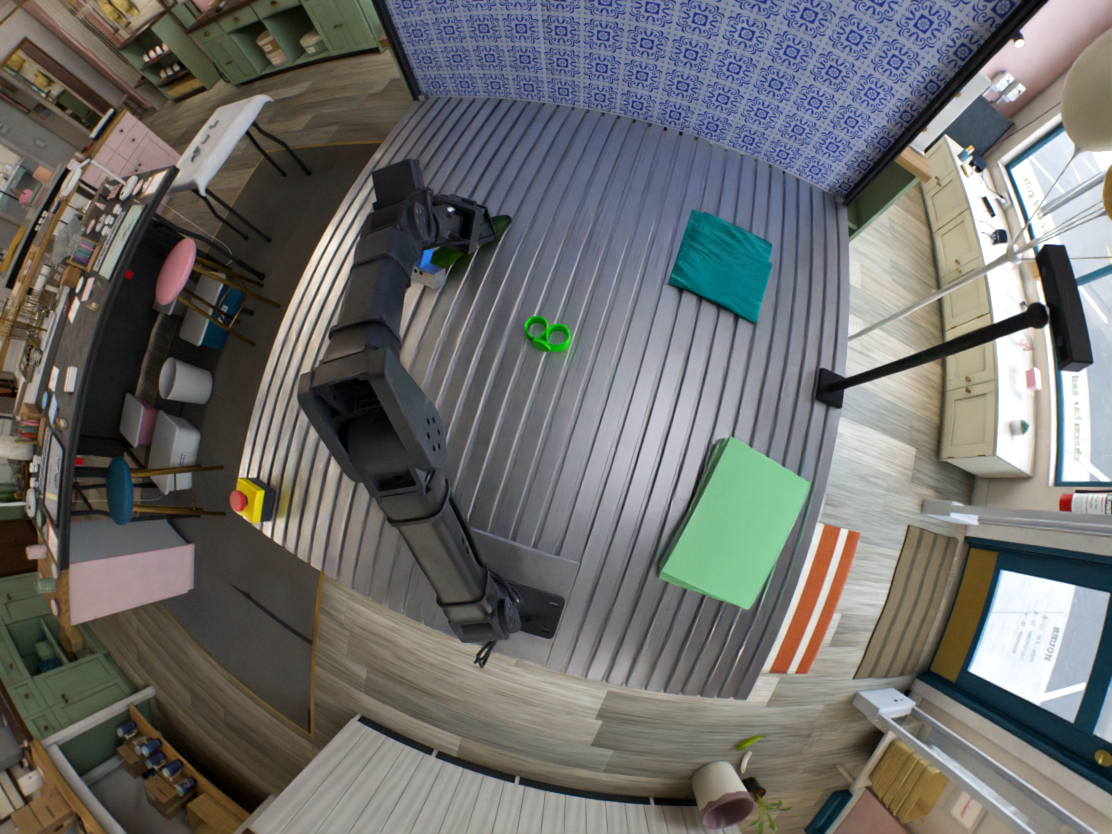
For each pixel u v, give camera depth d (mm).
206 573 1318
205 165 886
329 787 705
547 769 1214
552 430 578
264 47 1560
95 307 589
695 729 1247
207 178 923
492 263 624
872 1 211
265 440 577
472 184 645
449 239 508
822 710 1232
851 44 297
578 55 528
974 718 715
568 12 424
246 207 1651
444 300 609
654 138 664
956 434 1276
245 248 1598
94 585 627
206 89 2034
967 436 1192
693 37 420
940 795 598
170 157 1519
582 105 669
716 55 443
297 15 1480
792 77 421
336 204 1615
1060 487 764
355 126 1716
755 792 1066
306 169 1605
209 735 1109
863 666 1257
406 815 740
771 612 543
